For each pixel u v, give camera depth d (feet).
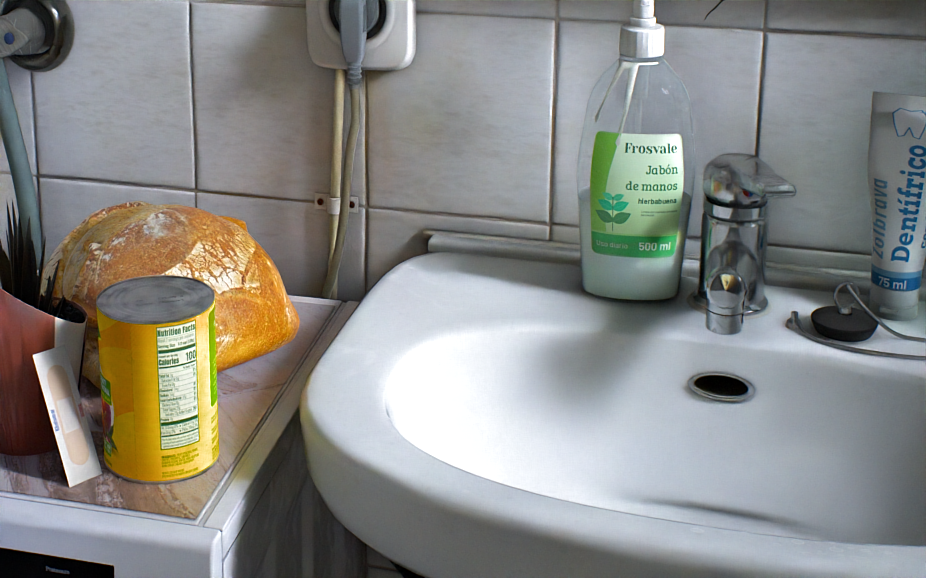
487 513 2.795
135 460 3.167
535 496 2.831
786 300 3.671
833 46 3.625
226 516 3.058
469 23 3.904
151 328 3.080
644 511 3.489
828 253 3.753
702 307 3.621
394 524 2.933
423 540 2.894
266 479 3.291
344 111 4.078
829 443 3.404
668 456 3.516
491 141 3.966
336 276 4.135
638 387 3.541
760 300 3.606
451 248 4.012
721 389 3.542
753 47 3.687
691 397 3.509
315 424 3.129
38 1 4.244
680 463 3.506
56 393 3.197
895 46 3.579
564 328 3.561
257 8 4.085
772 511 3.414
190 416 3.156
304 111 4.116
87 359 3.590
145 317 3.102
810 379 3.411
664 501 3.490
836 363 3.382
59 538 3.058
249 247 3.698
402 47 3.932
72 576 3.061
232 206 4.261
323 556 3.936
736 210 3.525
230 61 4.151
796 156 3.719
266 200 4.223
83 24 4.272
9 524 3.087
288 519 3.577
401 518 2.915
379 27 3.938
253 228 4.257
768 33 3.668
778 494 3.424
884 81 3.607
